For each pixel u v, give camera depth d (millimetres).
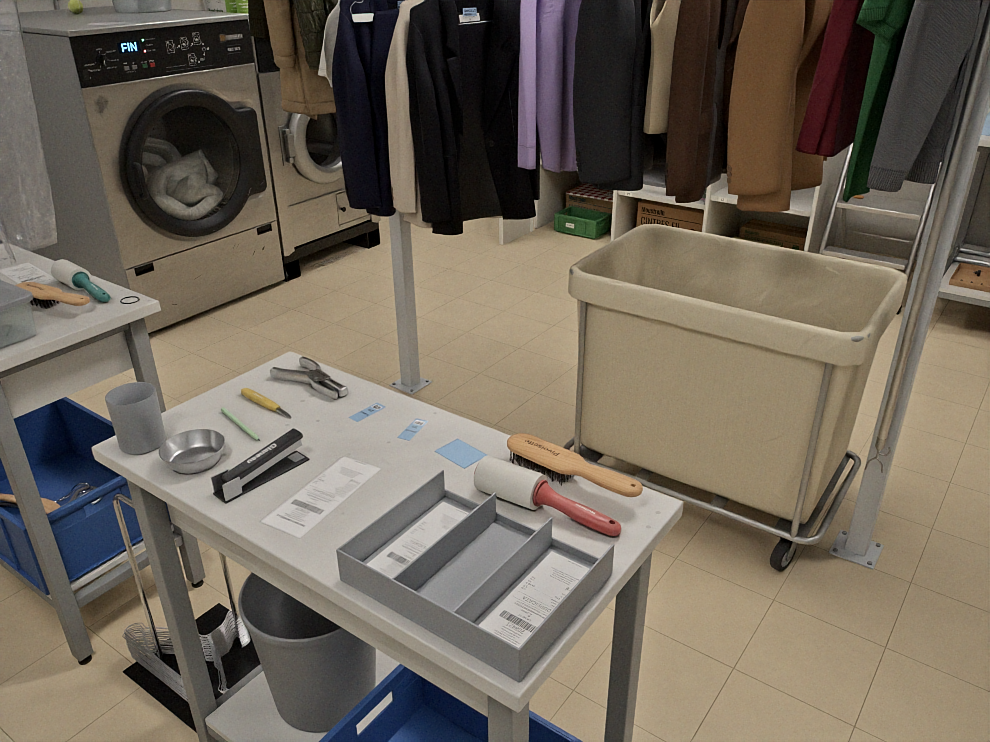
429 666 1153
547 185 5184
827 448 2194
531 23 2145
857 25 1894
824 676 2062
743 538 2535
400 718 1656
